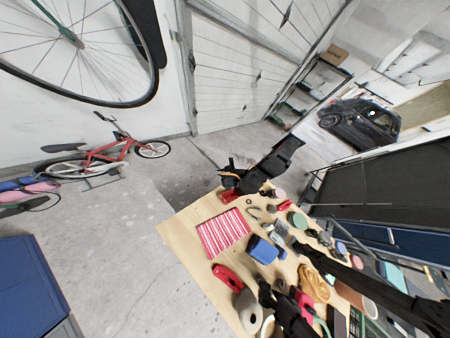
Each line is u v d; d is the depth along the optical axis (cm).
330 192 127.3
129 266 79.4
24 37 46.1
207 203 47.7
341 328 36.9
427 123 405.4
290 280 42.0
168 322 71.8
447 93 353.0
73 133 84.2
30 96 59.2
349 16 150.2
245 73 125.6
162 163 132.6
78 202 89.1
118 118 93.3
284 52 132.2
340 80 190.2
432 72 216.9
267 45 107.3
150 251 87.3
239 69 116.2
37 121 68.3
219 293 33.6
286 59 144.9
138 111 97.8
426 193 68.3
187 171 137.9
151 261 84.5
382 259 79.0
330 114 415.0
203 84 107.1
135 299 72.5
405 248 73.0
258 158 201.5
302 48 144.8
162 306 74.5
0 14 40.5
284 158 25.3
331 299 43.1
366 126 370.1
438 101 370.2
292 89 244.8
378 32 143.7
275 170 23.6
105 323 64.4
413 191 73.9
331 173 167.8
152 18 56.3
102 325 63.8
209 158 161.9
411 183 79.6
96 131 92.2
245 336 30.6
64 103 68.4
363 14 143.1
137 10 52.0
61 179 87.7
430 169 80.4
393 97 420.8
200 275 34.4
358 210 85.7
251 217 50.6
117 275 75.4
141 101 70.1
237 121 218.7
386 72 352.2
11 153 73.9
